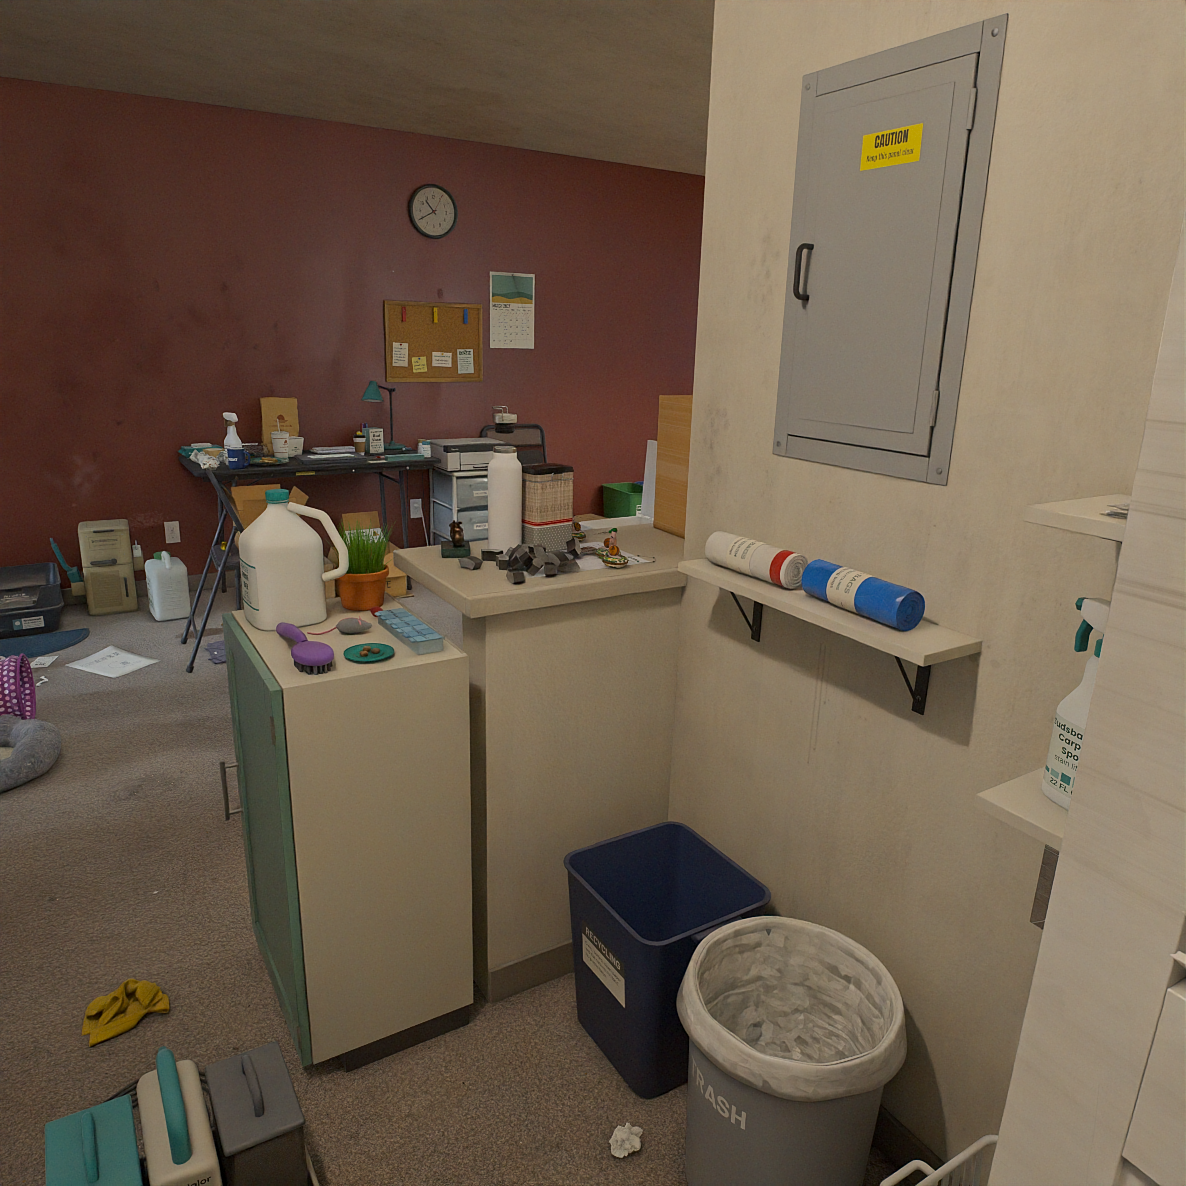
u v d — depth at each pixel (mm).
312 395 4789
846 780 1518
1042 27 1071
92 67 3607
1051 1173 631
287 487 4842
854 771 1499
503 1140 1540
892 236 1289
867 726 1462
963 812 1317
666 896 1906
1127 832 556
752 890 1684
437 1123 1569
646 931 1901
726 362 1655
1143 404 1028
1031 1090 640
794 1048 1575
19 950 1964
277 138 4381
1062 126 1067
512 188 5089
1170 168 970
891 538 1373
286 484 4835
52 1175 1172
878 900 1486
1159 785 535
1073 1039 605
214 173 4274
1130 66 991
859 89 1307
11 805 2558
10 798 2595
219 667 3654
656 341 5876
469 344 5180
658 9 2839
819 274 1419
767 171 1503
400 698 1533
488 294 5175
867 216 1323
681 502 2096
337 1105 1599
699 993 1352
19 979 1876
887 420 1339
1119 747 555
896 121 1258
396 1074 1672
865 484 1404
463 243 5019
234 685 1776
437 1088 1644
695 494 1784
